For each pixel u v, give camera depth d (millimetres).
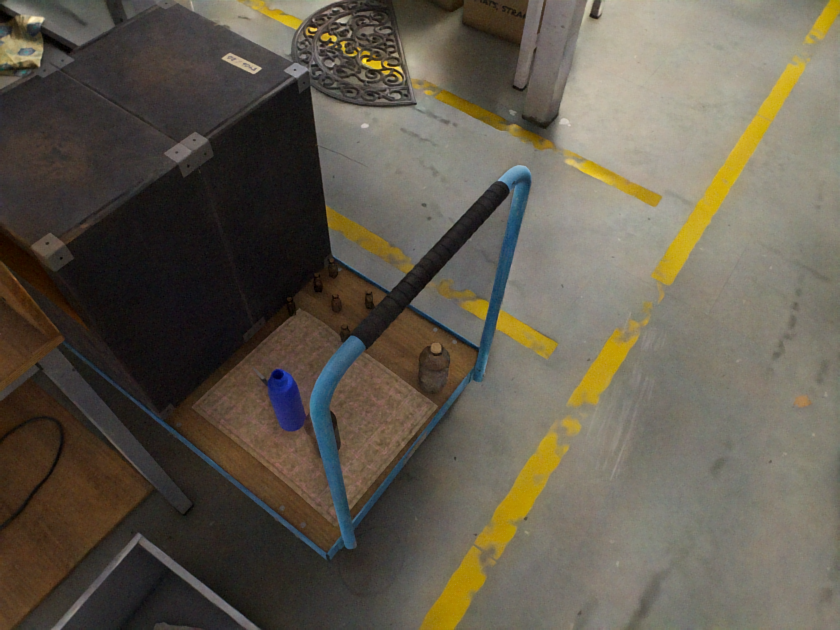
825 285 1971
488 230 2037
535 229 2048
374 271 1924
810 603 1442
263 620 1375
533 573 1455
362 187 2119
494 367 1755
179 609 1365
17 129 1106
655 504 1558
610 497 1563
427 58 2537
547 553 1481
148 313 1214
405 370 1551
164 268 1186
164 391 1392
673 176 2216
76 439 1363
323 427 808
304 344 1575
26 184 1034
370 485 1383
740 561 1489
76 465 1331
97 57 1229
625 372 1764
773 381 1769
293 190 1405
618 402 1711
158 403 1396
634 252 2012
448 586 1431
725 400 1728
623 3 2834
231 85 1198
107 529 1261
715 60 2620
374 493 1365
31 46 1713
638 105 2429
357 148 2225
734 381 1763
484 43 2612
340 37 2592
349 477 1391
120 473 1326
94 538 1251
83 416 1621
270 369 1532
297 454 1415
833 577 1477
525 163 2219
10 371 827
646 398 1721
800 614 1428
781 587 1460
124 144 1096
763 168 2261
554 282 1930
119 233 1050
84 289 1050
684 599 1437
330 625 1376
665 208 2127
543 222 2067
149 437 1597
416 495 1545
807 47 2707
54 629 1127
